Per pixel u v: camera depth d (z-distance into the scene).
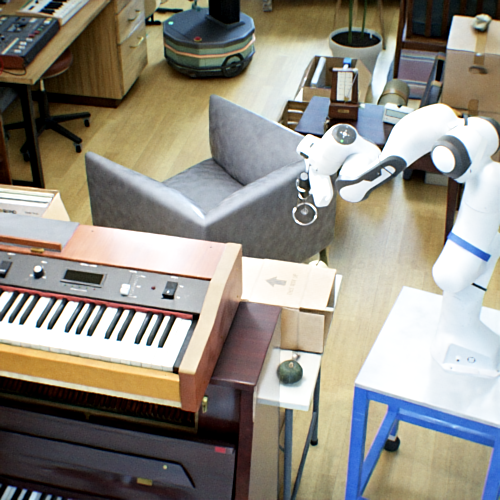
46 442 2.306
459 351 2.688
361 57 5.496
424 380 2.686
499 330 2.851
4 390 2.543
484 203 2.399
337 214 4.622
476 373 2.692
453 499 3.244
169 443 2.254
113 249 2.289
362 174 2.616
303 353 2.753
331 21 6.470
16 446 2.325
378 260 4.329
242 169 3.885
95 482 2.305
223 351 2.226
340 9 6.640
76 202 4.718
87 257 2.265
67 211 4.656
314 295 2.705
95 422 2.253
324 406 3.608
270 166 3.776
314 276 2.774
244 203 3.407
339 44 5.558
